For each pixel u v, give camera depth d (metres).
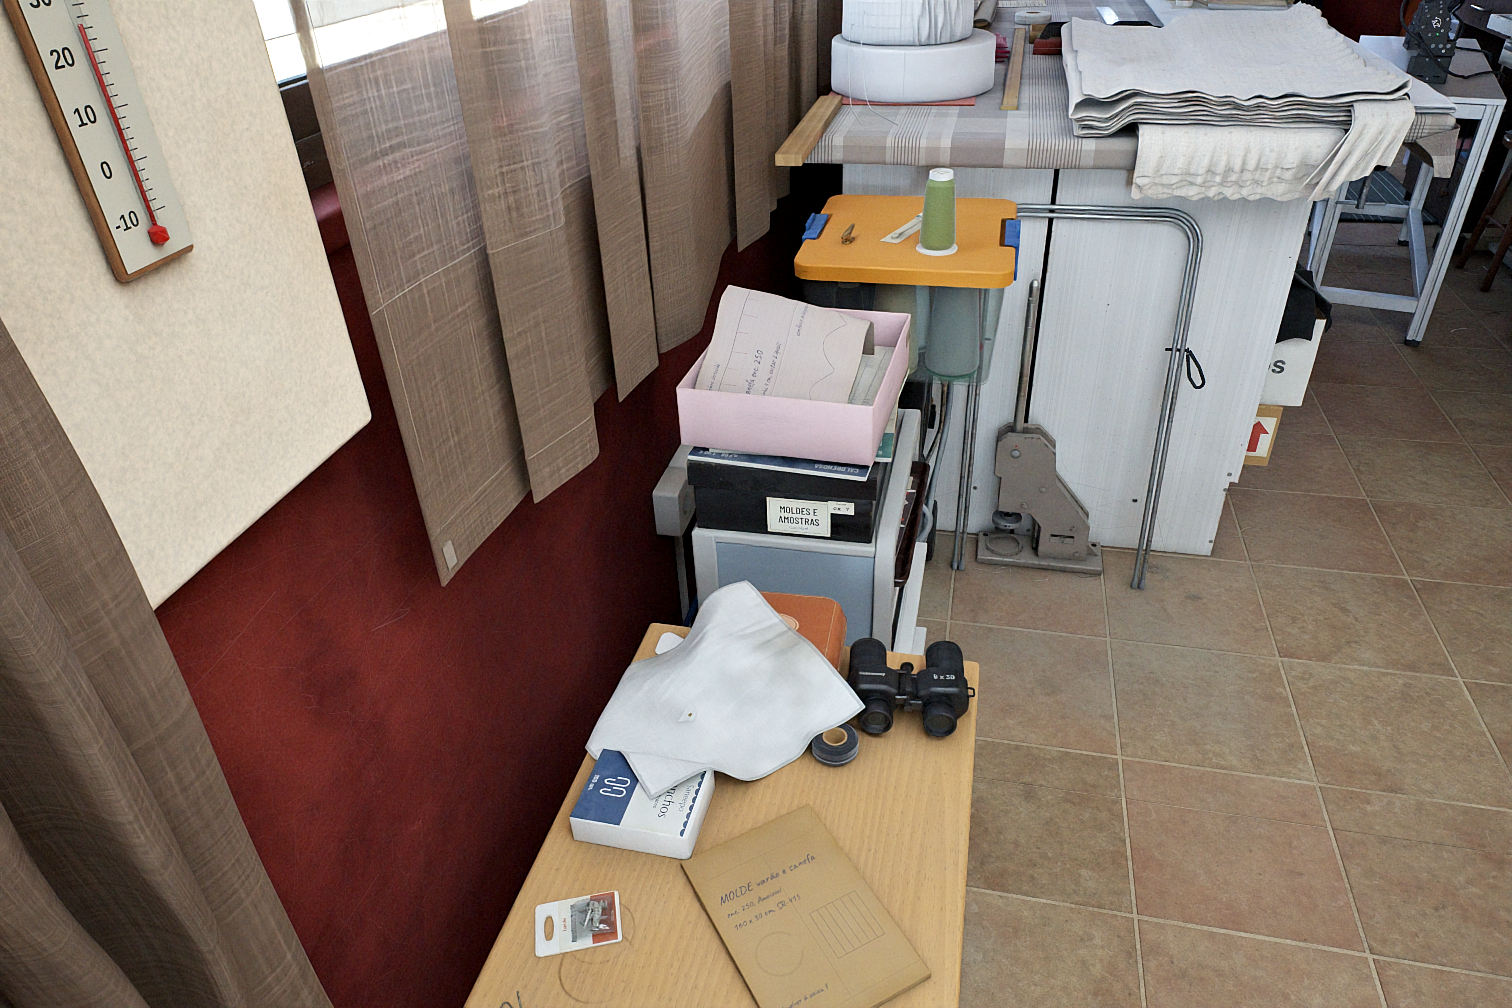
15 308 0.467
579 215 1.062
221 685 0.690
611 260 1.083
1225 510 2.266
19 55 0.457
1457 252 3.567
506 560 1.103
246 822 0.728
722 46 1.504
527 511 1.145
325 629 0.798
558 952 0.804
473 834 1.086
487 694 1.088
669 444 1.655
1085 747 1.687
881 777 0.946
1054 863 1.497
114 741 0.434
